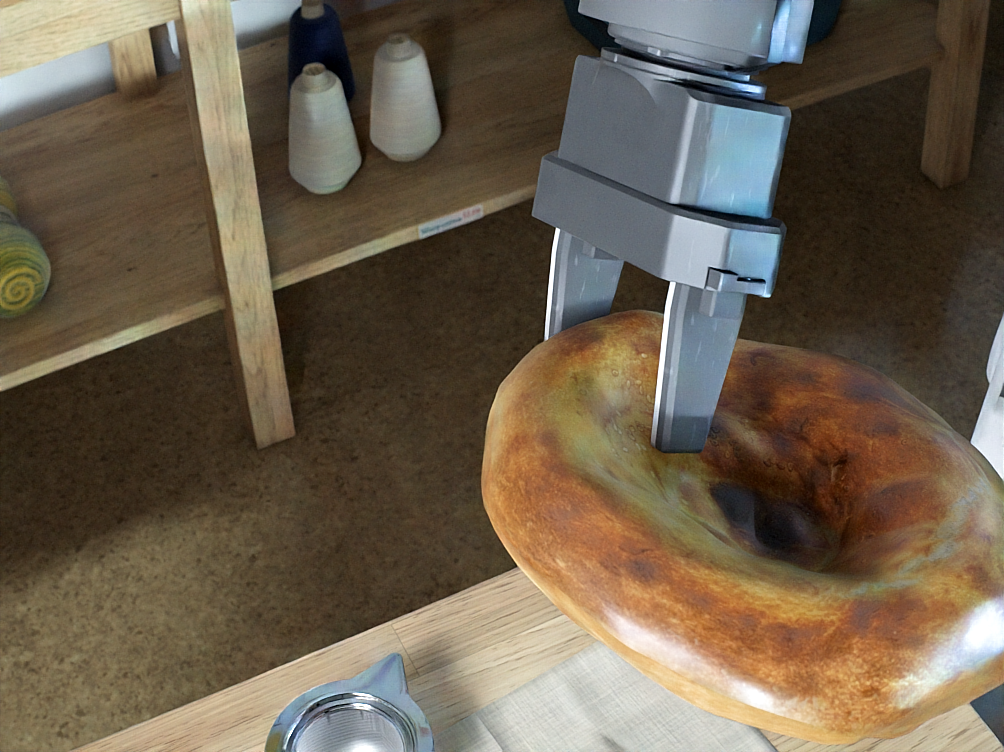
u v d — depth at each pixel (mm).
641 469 604
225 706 892
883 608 525
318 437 2301
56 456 2292
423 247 2597
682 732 868
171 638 2049
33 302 2122
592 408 611
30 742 1934
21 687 1996
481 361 2401
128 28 1844
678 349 599
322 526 2180
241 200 2042
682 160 582
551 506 548
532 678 899
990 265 2515
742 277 585
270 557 2143
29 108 2520
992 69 2921
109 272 2193
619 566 528
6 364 2067
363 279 2546
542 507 550
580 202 628
